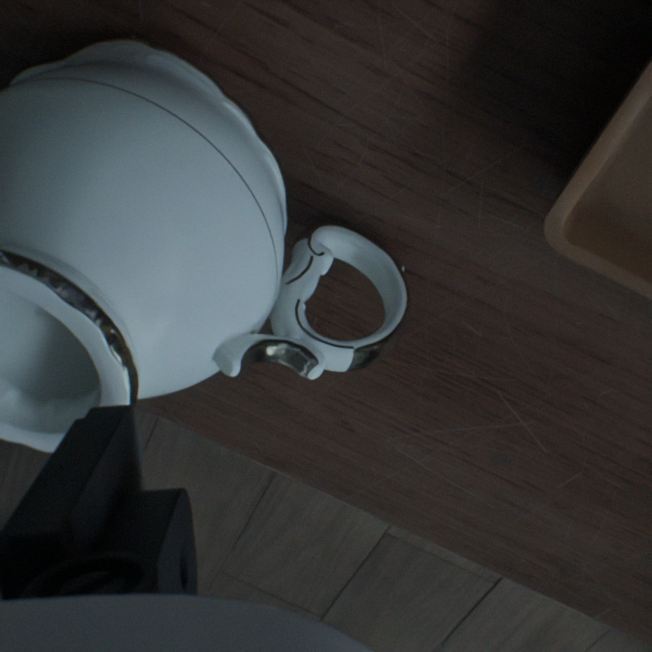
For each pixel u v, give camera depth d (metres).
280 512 1.650
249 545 1.719
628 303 0.342
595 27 0.288
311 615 1.803
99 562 0.106
